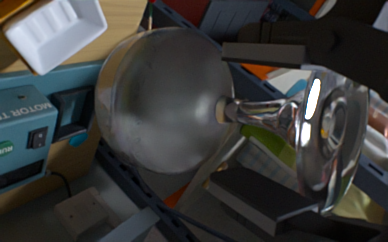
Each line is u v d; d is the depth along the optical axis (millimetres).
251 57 99
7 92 406
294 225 95
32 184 634
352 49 71
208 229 682
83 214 684
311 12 1409
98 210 709
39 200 700
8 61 405
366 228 91
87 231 678
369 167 448
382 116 866
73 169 717
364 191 450
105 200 771
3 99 394
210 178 122
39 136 416
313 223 97
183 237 729
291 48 86
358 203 527
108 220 722
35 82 443
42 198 706
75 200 703
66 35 409
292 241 89
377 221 539
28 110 397
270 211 99
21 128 390
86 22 417
